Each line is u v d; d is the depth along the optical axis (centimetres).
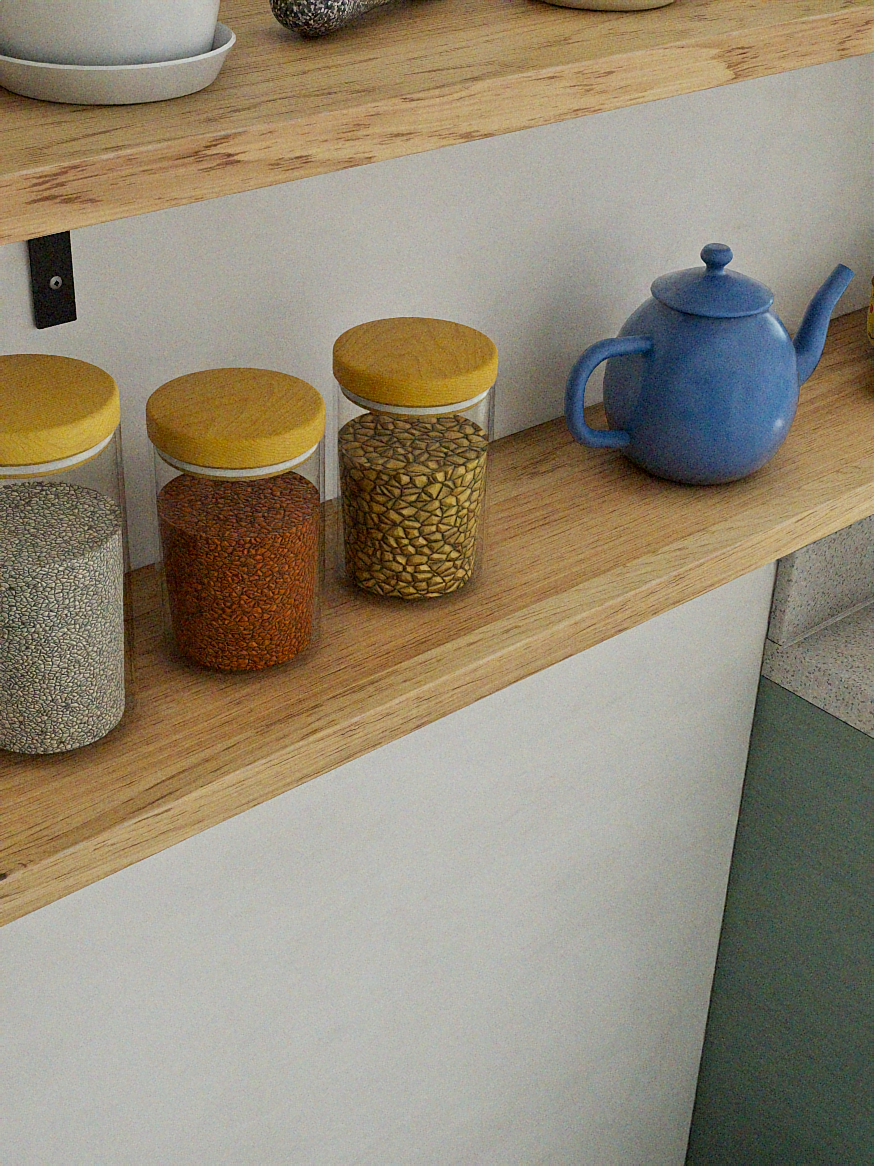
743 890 172.8
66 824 84.1
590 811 151.7
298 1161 143.8
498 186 112.9
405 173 107.1
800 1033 173.0
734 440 113.2
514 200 114.4
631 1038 174.4
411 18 90.4
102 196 68.9
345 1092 144.3
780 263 137.0
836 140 135.3
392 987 142.5
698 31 90.0
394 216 107.9
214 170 72.0
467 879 143.3
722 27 90.9
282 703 93.6
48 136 70.2
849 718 154.4
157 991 123.2
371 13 91.1
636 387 113.8
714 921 176.0
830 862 162.0
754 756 165.4
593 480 117.6
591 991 165.0
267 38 85.6
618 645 144.0
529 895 150.7
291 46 84.4
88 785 86.8
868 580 163.8
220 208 98.9
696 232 128.4
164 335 99.9
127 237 95.5
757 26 91.4
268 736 90.9
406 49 84.6
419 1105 152.9
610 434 115.0
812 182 135.5
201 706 93.1
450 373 95.4
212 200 98.3
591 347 111.0
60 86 73.4
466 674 97.3
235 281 101.7
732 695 159.8
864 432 125.7
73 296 94.2
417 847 136.8
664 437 113.7
